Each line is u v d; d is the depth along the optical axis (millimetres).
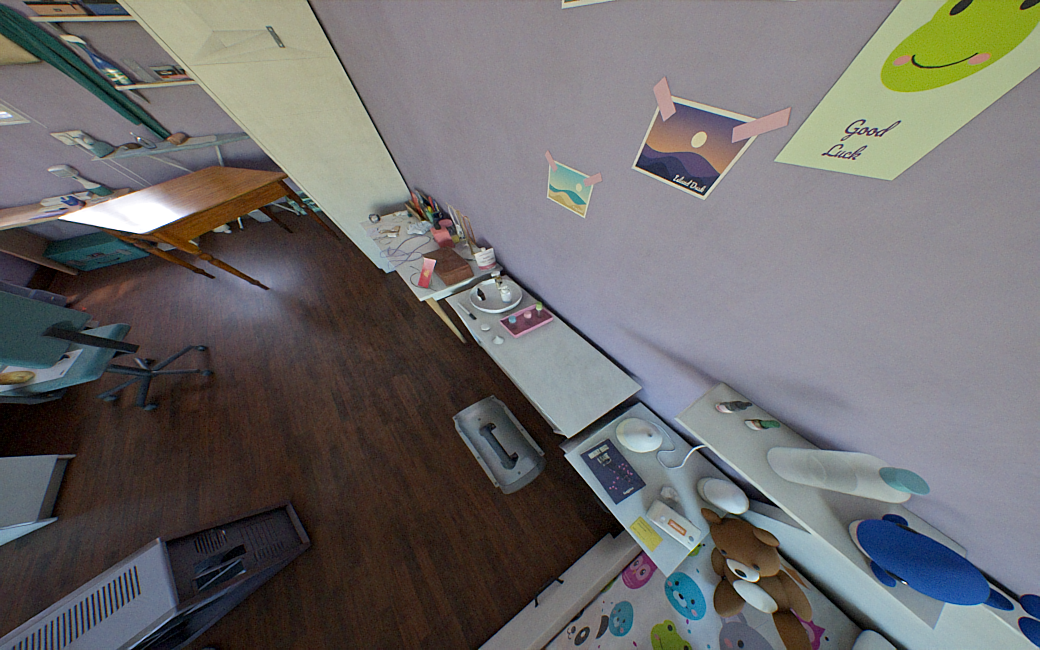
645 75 314
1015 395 249
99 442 1363
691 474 810
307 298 2048
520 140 567
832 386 380
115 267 2339
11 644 639
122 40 1755
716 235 371
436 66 631
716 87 273
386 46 759
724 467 807
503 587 999
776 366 432
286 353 1712
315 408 1468
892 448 371
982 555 369
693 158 330
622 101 353
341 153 1411
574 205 564
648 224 448
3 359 975
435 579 1015
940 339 264
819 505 417
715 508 754
